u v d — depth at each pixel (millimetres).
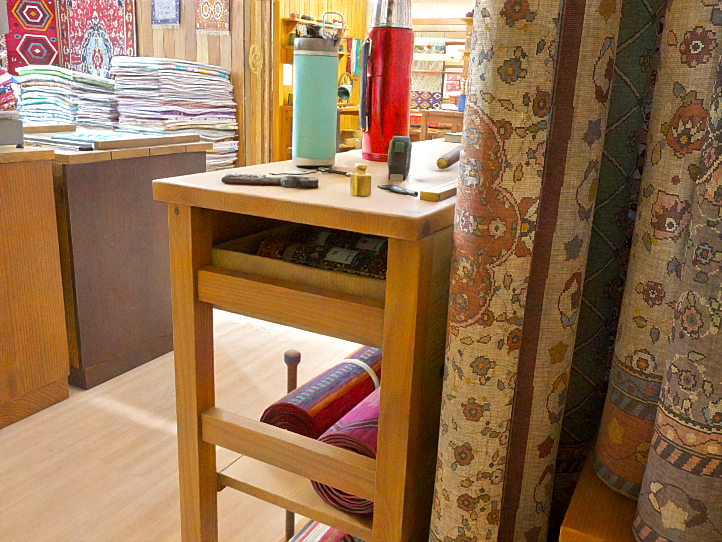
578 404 1084
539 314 841
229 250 1054
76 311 2134
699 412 658
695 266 642
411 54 1248
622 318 813
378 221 789
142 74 5722
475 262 750
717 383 641
